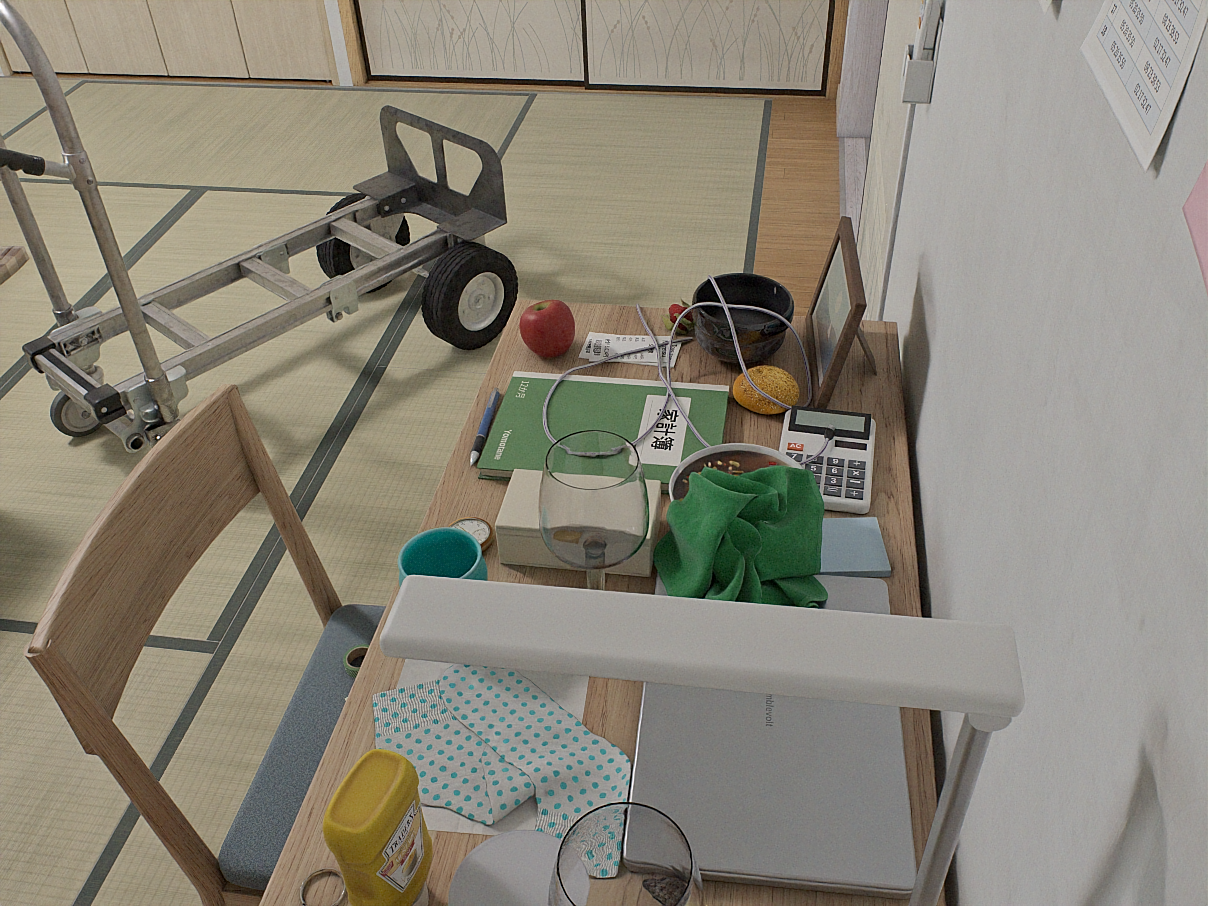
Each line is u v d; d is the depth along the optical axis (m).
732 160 3.446
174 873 1.601
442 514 1.121
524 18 3.836
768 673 0.452
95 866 1.614
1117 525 0.508
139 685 1.877
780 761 0.857
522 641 0.471
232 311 2.830
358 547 2.127
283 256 2.544
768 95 3.836
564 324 1.301
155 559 1.138
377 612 1.409
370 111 3.859
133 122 3.851
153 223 3.236
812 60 3.742
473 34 3.902
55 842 1.647
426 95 3.960
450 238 2.547
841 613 0.475
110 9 4.031
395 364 2.616
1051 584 0.612
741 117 3.710
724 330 1.260
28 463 2.365
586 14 3.765
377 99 3.945
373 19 3.925
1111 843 0.483
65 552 2.142
